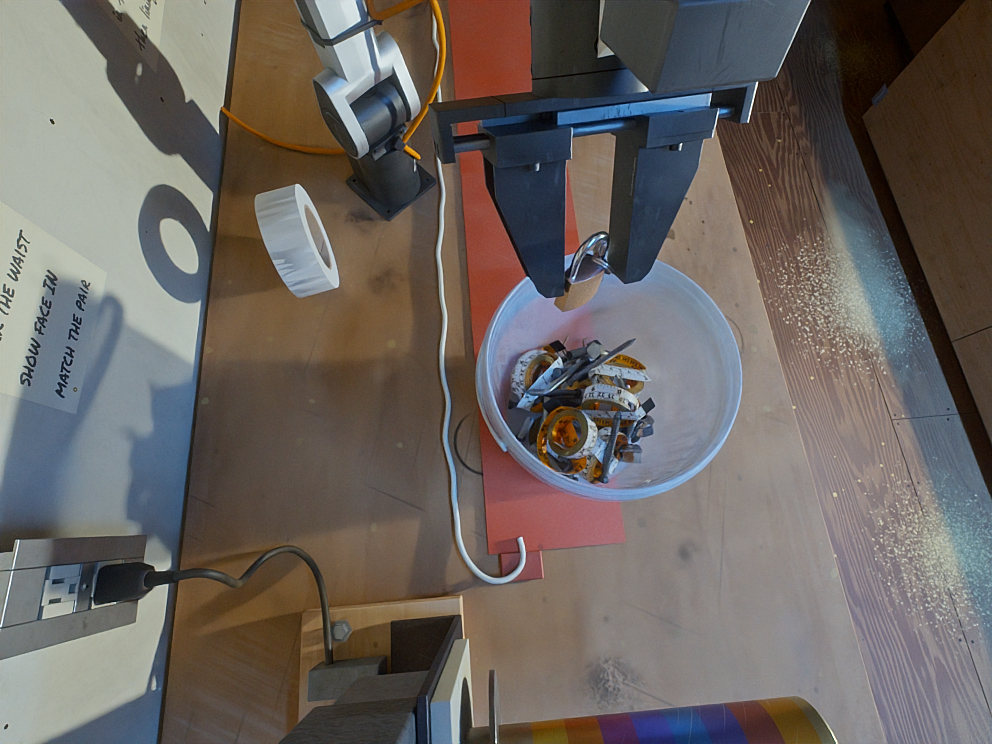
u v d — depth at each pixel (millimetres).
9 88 364
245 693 460
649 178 227
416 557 497
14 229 358
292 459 528
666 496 514
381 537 503
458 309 582
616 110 206
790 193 1677
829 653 469
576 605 482
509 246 606
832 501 1362
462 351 565
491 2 736
